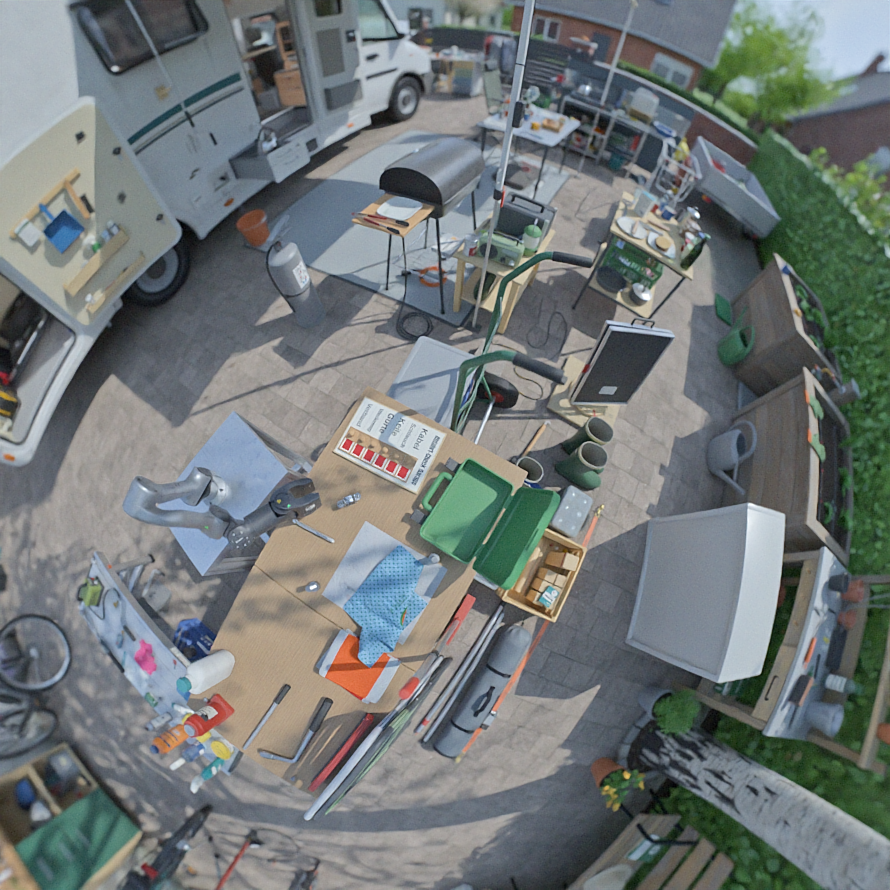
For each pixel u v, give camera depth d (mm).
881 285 744
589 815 1013
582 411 1799
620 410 1866
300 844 892
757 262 2662
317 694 743
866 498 806
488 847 953
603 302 2138
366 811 1068
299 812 1016
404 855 920
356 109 2318
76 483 1608
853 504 911
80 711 965
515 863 874
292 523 902
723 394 1943
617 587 1542
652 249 1360
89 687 1078
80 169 622
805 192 1521
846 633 565
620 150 2855
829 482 979
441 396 1367
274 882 682
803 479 996
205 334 2004
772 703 600
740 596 817
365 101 2306
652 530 1610
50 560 1370
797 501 994
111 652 865
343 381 1885
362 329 2001
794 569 1258
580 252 2308
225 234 2386
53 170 495
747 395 1907
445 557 885
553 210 1465
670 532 1439
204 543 837
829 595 685
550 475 1734
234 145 1608
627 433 1821
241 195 2032
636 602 1498
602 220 2500
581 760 1197
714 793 522
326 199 2491
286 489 772
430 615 833
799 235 1755
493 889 765
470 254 1554
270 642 786
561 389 1860
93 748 858
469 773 1197
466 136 3022
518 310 2075
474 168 1325
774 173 2145
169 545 1542
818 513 919
